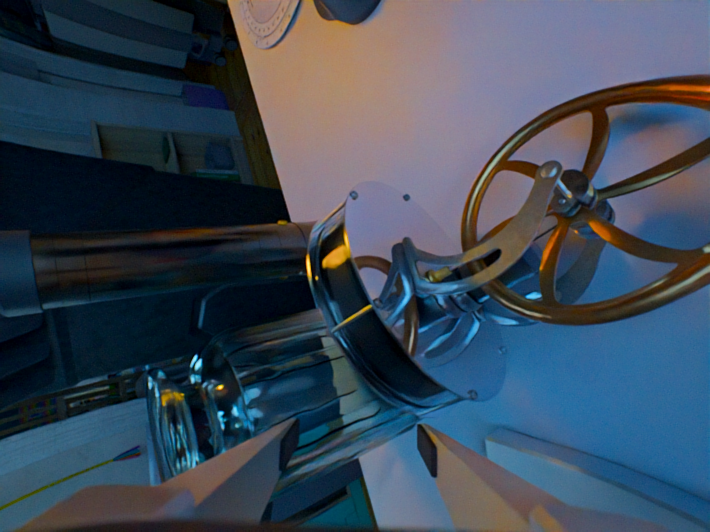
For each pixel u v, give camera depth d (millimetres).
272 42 362
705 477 149
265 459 109
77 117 1866
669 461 155
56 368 1128
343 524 1599
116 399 3360
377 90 260
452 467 106
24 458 1517
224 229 245
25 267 180
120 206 1152
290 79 350
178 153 2271
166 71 2951
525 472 186
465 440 234
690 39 139
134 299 1108
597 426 172
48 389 1171
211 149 2286
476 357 160
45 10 1789
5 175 1052
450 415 242
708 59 136
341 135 299
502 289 149
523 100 181
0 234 184
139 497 55
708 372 142
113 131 1949
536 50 174
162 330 1252
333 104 302
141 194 1235
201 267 229
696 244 139
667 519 146
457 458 101
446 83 215
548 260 140
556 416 186
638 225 151
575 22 161
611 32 153
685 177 140
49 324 1011
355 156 288
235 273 245
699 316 141
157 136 2080
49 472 1546
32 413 3061
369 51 262
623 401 162
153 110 2089
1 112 1752
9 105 1744
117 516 50
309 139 337
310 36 317
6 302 180
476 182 173
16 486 1503
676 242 143
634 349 157
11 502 1456
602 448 171
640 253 120
